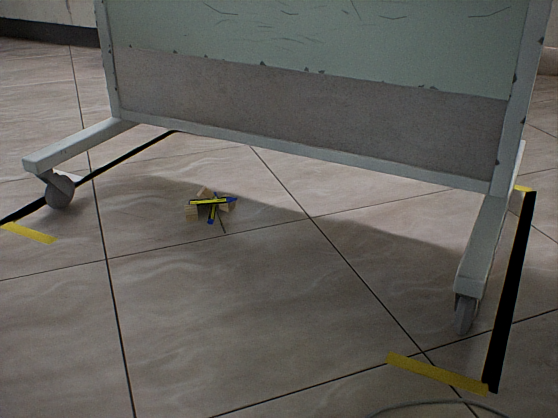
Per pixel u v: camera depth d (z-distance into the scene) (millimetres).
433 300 877
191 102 1110
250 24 970
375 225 1079
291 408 691
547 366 752
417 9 828
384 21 860
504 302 871
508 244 1020
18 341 794
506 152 859
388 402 699
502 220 836
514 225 1079
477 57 820
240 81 1033
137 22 1082
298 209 1135
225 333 811
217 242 1026
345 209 1135
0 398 702
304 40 937
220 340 798
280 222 1089
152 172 1287
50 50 2338
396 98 907
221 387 721
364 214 1117
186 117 1134
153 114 1172
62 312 851
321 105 977
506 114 833
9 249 1004
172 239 1035
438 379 731
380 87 911
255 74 1011
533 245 1016
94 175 1272
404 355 771
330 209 1135
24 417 676
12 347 783
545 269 950
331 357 768
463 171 911
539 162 1338
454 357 768
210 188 1216
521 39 777
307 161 1341
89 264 964
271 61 985
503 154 863
